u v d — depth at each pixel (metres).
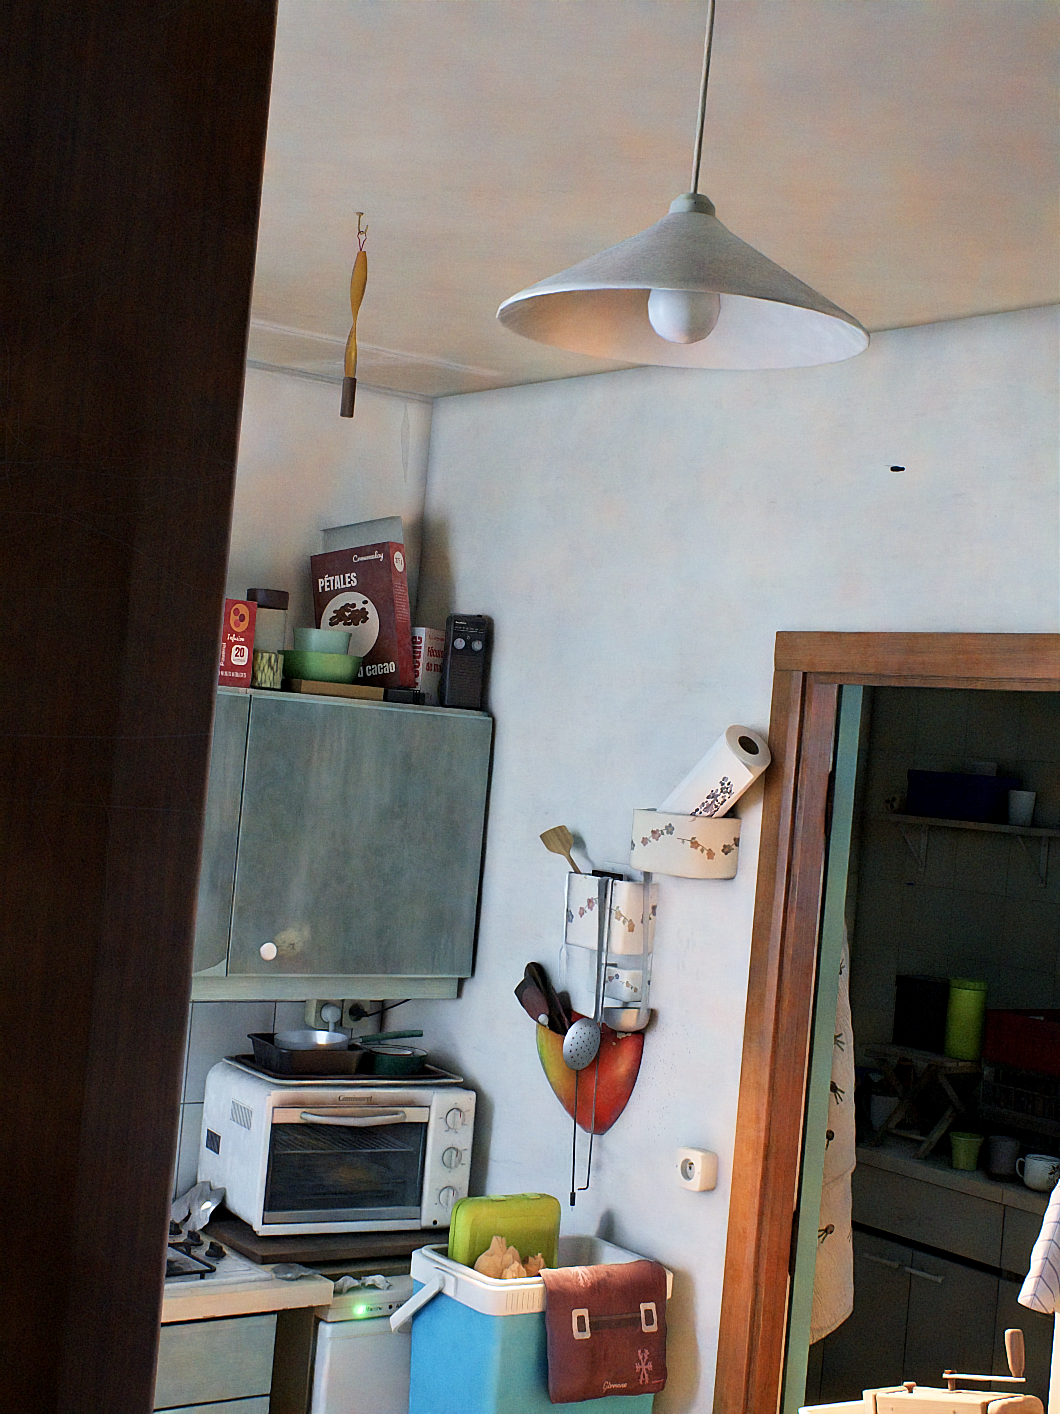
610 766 3.999
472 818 4.270
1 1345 0.335
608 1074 3.848
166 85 0.345
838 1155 3.687
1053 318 3.219
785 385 3.692
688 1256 3.708
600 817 4.010
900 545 3.438
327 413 4.438
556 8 2.119
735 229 2.931
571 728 4.106
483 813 4.287
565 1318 3.497
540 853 4.153
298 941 4.030
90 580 0.340
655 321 1.670
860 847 6.514
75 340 0.337
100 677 0.341
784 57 2.207
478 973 4.288
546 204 2.884
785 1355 3.617
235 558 4.316
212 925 3.917
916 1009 5.685
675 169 2.659
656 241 1.614
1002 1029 5.407
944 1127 5.555
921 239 2.899
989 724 6.138
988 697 6.149
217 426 0.356
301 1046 4.079
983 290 3.165
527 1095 4.122
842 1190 3.698
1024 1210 5.159
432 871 4.215
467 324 3.756
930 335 3.423
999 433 3.287
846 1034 3.718
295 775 4.015
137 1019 0.349
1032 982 5.933
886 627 3.448
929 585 3.379
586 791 4.052
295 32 2.260
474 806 4.272
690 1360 3.682
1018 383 3.264
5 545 0.331
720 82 2.305
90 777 0.341
